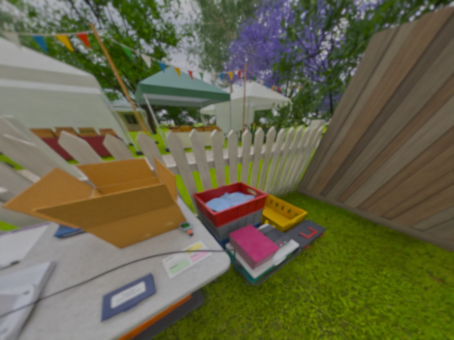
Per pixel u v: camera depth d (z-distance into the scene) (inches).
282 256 29.51
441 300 30.23
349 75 71.20
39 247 15.46
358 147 45.60
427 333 25.33
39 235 17.10
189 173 30.25
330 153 53.08
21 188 17.76
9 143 14.98
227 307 29.35
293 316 27.98
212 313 28.43
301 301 29.91
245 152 35.25
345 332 25.84
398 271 36.44
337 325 26.18
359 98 39.89
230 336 24.83
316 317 27.49
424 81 30.60
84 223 10.86
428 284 33.51
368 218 53.64
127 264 13.47
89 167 17.30
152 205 13.23
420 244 43.35
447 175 34.69
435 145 33.87
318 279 34.24
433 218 40.32
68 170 20.84
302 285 33.31
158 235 17.06
